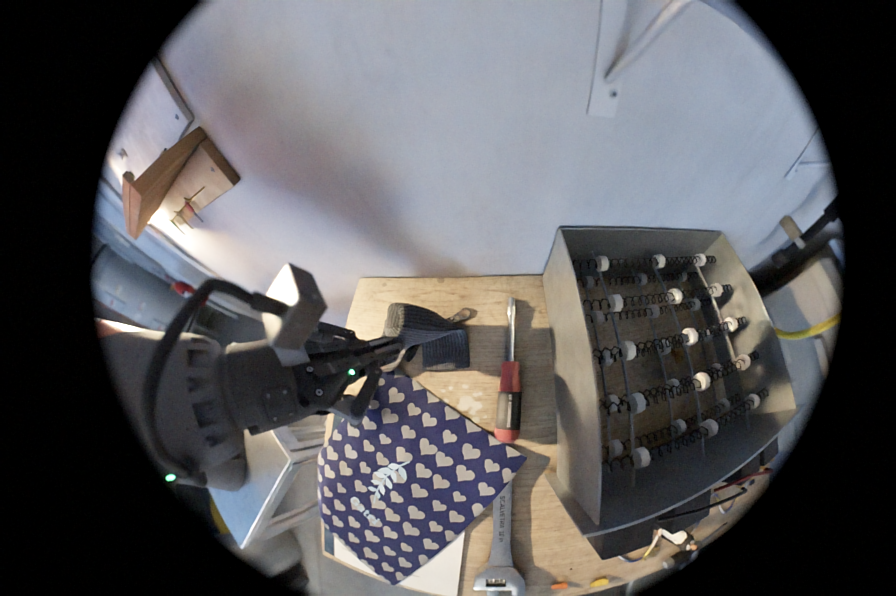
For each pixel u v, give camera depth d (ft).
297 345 0.317
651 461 0.381
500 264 1.006
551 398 0.716
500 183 0.604
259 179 0.537
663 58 0.205
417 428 0.693
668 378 0.627
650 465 0.358
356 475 0.556
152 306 1.784
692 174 0.435
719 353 0.559
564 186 0.589
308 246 0.933
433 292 1.080
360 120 0.424
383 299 1.091
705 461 0.211
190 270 2.166
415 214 0.735
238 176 0.496
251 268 1.244
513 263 0.993
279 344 0.281
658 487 0.224
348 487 0.514
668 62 0.207
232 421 0.188
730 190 0.420
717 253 0.638
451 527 0.414
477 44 0.280
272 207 0.673
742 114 0.194
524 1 0.191
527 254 0.922
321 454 0.608
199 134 0.280
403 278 1.155
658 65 0.224
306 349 0.457
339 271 1.160
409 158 0.535
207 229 0.772
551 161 0.520
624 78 0.282
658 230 0.666
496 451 0.603
